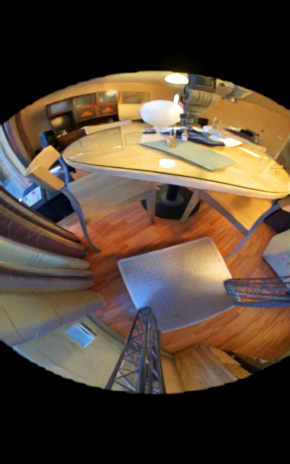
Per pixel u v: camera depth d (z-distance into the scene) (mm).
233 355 275
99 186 585
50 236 509
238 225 526
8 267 175
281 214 782
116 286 760
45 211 776
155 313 534
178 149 249
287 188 236
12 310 95
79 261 686
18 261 265
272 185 224
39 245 432
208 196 560
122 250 885
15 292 182
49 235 500
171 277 637
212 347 423
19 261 269
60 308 293
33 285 258
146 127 491
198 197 625
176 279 631
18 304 139
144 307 551
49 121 549
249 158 307
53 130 792
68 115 683
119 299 715
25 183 1073
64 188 279
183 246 722
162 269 657
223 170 224
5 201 222
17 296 175
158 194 1124
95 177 625
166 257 690
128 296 730
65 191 289
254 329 510
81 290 646
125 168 210
